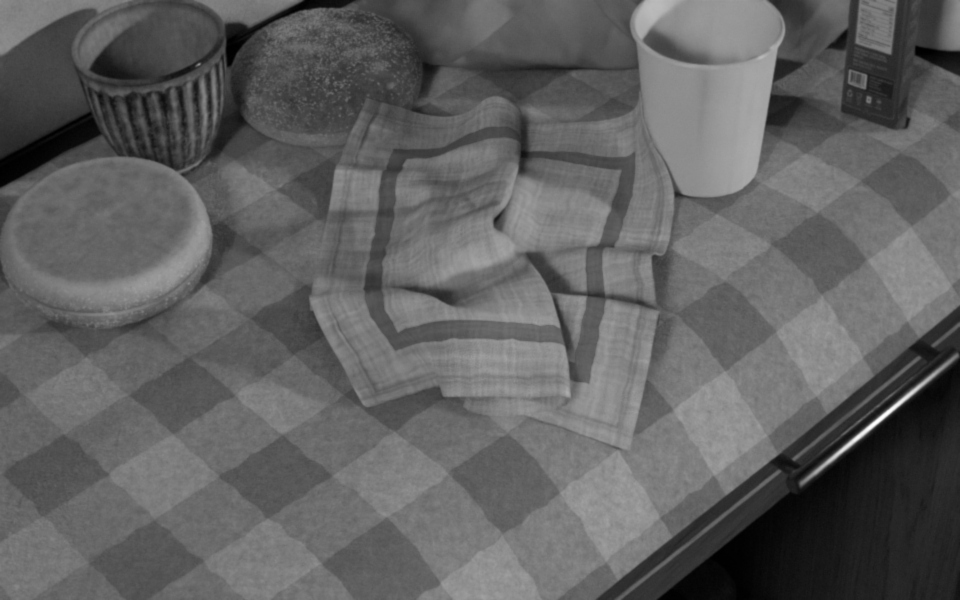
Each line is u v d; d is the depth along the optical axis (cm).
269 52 106.4
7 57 101.8
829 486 155.3
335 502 84.9
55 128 106.7
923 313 98.1
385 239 98.7
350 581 81.8
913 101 106.2
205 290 96.6
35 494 86.1
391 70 105.3
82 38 100.7
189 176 103.9
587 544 86.6
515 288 90.7
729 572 173.7
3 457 88.2
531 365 88.1
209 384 91.1
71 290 91.8
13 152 105.4
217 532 84.1
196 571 82.3
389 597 82.0
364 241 98.7
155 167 98.2
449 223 96.6
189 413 89.8
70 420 89.9
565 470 87.3
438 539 83.9
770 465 108.7
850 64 102.4
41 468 87.3
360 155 104.2
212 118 101.2
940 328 116.7
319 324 91.0
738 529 109.8
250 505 85.2
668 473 89.4
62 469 87.2
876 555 154.9
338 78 104.3
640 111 100.9
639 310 90.2
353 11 109.8
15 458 88.1
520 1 110.7
